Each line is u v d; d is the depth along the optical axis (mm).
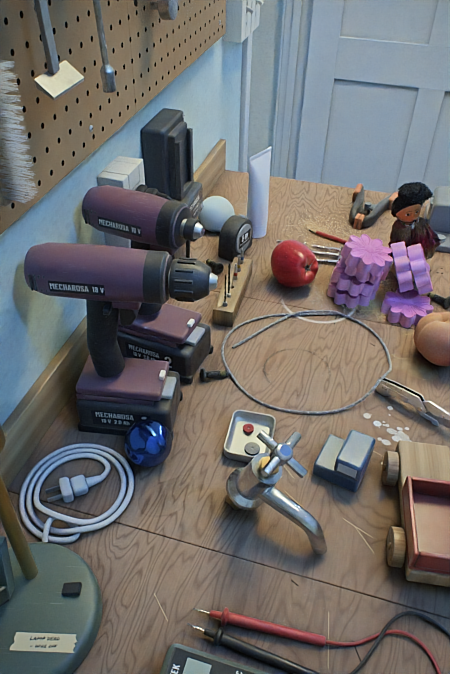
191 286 612
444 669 552
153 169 918
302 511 618
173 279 612
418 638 573
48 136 617
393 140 2279
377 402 806
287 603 597
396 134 2262
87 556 633
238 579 616
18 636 548
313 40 2132
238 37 1167
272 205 1216
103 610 590
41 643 544
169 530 657
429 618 582
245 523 665
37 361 732
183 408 794
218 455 736
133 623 581
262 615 588
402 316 924
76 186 738
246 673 515
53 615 563
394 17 2021
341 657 559
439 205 1082
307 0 2097
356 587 611
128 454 697
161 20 829
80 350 806
